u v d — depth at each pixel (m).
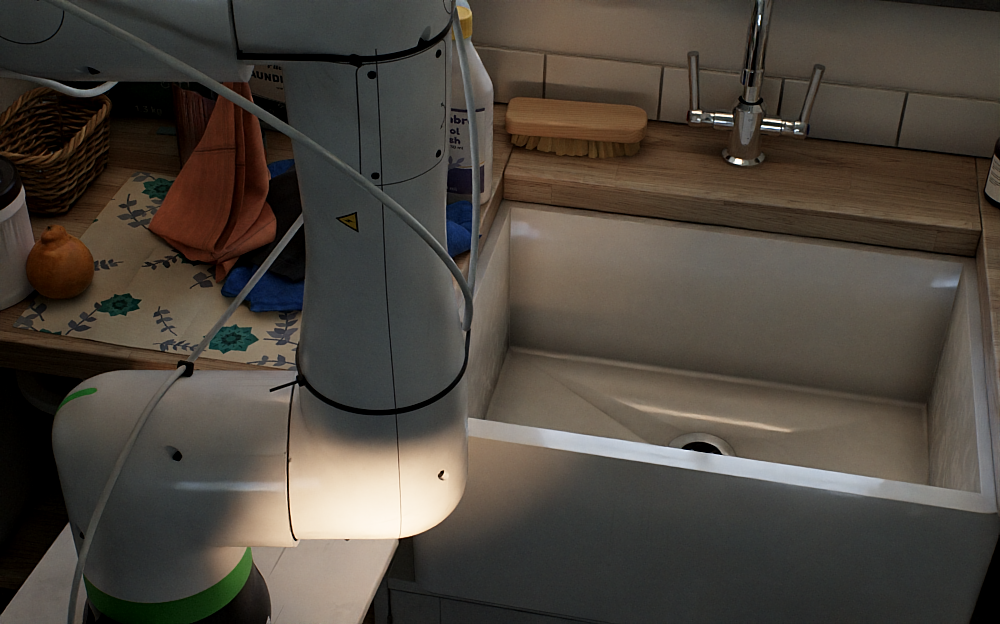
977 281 1.687
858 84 1.811
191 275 1.603
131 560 1.095
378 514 1.076
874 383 1.844
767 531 1.457
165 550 1.092
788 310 1.806
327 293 0.966
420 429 1.028
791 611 1.519
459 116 1.646
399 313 0.967
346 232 0.923
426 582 1.613
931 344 1.792
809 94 1.746
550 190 1.790
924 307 1.763
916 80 1.794
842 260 1.748
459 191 1.707
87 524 1.087
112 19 0.803
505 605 1.610
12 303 1.555
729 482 1.427
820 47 1.794
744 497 1.435
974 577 1.441
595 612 1.584
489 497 1.510
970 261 1.719
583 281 1.845
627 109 1.824
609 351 1.902
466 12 1.604
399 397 1.004
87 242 1.653
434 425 1.034
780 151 1.837
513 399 1.848
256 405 1.072
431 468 1.060
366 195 0.899
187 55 0.822
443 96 0.885
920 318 1.773
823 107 1.831
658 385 1.874
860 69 1.800
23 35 0.809
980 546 1.412
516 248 1.836
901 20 1.752
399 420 1.015
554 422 1.814
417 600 1.684
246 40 0.826
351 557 1.294
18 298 1.558
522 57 1.877
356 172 0.819
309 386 1.024
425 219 0.932
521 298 1.881
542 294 1.870
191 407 1.070
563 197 1.792
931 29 1.751
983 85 1.780
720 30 1.808
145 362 1.488
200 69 0.834
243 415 1.066
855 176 1.791
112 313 1.546
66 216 1.698
